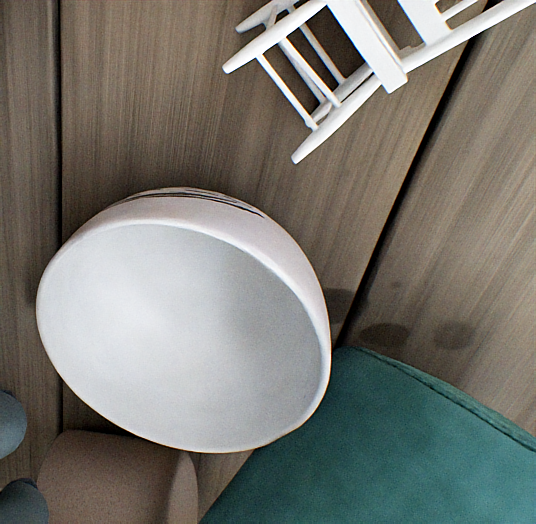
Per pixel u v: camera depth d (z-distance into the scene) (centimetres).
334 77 20.8
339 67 21.0
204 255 25.8
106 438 34.4
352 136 22.1
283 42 17.3
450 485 18.6
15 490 20.4
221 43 21.9
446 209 22.6
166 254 26.5
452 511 18.5
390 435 19.8
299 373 23.8
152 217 19.6
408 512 18.9
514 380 25.6
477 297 24.1
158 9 22.1
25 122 26.9
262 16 20.4
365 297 25.8
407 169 22.3
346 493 19.9
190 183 25.5
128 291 28.2
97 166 26.8
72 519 31.5
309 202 24.1
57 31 24.4
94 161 26.7
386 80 17.0
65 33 23.9
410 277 24.5
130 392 27.7
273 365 25.8
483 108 20.4
